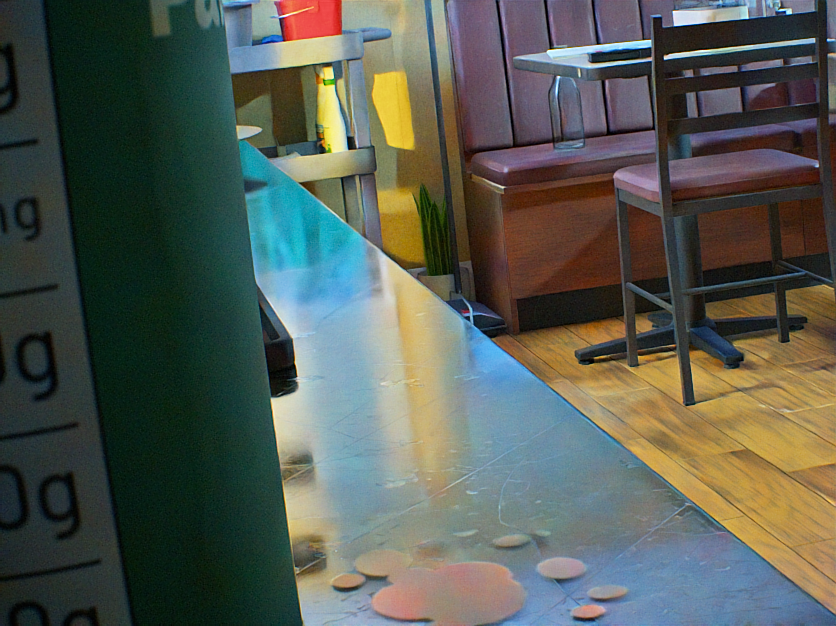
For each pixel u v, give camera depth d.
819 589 2.846
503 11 5.264
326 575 0.383
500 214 4.936
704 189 4.072
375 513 0.424
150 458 0.202
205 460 0.209
